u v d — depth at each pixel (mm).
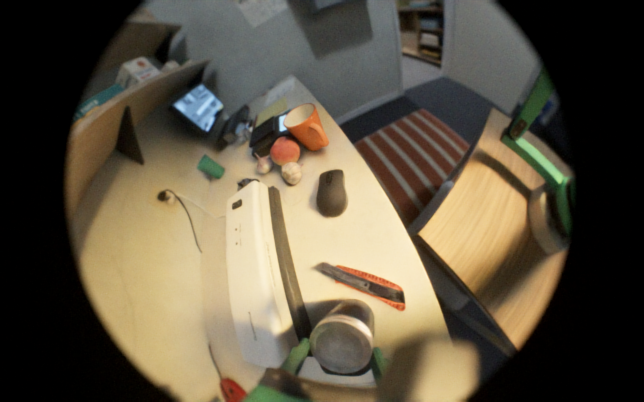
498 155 186
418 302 139
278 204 304
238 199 277
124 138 174
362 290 174
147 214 257
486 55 453
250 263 193
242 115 669
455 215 207
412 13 1017
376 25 648
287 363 64
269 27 557
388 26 651
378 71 1022
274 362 104
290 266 230
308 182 321
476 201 191
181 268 299
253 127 560
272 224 270
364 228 227
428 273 511
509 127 116
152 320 121
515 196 137
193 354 148
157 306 159
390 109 1265
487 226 161
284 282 206
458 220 200
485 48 411
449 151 829
